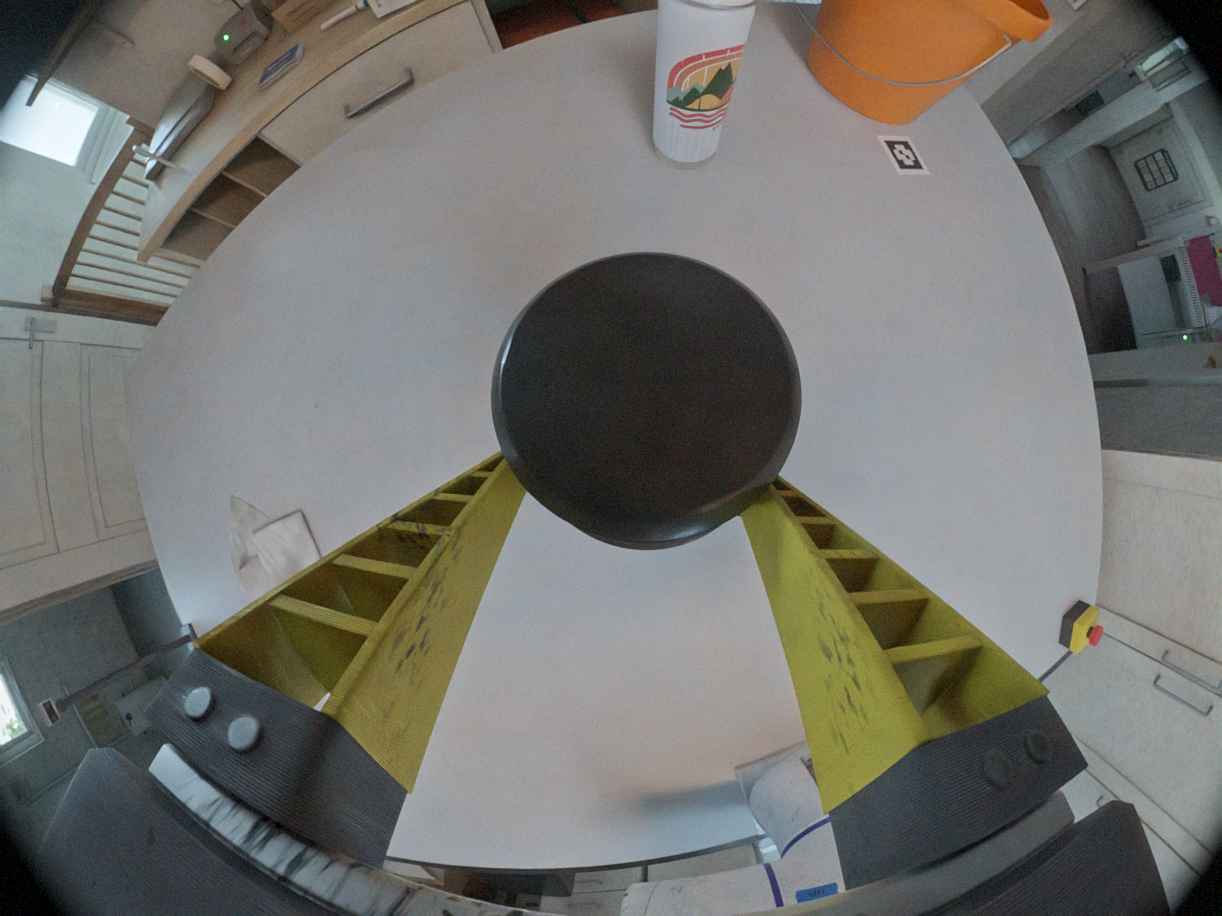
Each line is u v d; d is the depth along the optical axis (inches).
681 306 2.90
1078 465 13.76
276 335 15.57
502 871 19.53
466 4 11.19
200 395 16.33
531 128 13.79
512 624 16.42
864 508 15.01
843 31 8.28
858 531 15.13
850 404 14.56
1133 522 12.39
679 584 15.79
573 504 2.71
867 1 5.93
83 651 41.85
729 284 2.91
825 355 14.40
